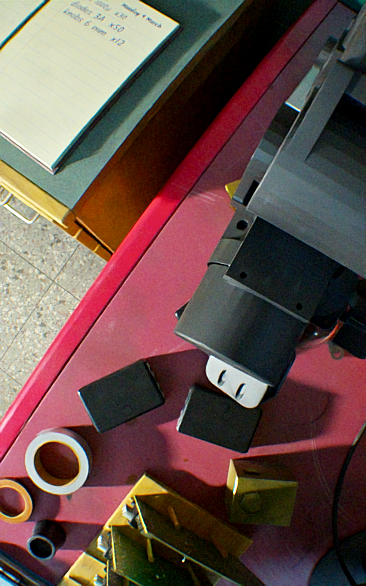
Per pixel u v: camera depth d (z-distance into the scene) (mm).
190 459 511
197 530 495
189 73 504
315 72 526
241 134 533
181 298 520
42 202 461
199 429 491
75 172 463
